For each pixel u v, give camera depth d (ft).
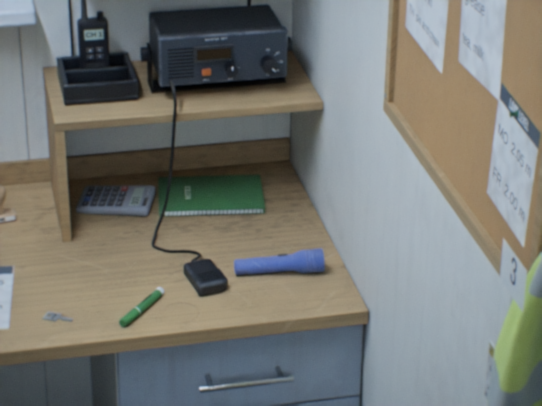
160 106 8.757
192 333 8.053
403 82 7.076
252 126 9.830
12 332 8.005
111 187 9.456
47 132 9.437
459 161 6.362
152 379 8.225
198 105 8.778
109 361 8.613
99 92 8.744
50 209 9.285
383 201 7.782
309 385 8.498
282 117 9.850
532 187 5.542
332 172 8.845
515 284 4.314
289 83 9.096
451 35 6.311
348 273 8.620
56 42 9.231
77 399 10.553
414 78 6.894
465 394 6.716
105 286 8.452
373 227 8.031
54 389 10.467
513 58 5.618
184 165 9.804
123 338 7.969
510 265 4.338
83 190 9.445
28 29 9.148
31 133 9.487
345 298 8.368
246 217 9.224
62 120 8.559
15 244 8.877
